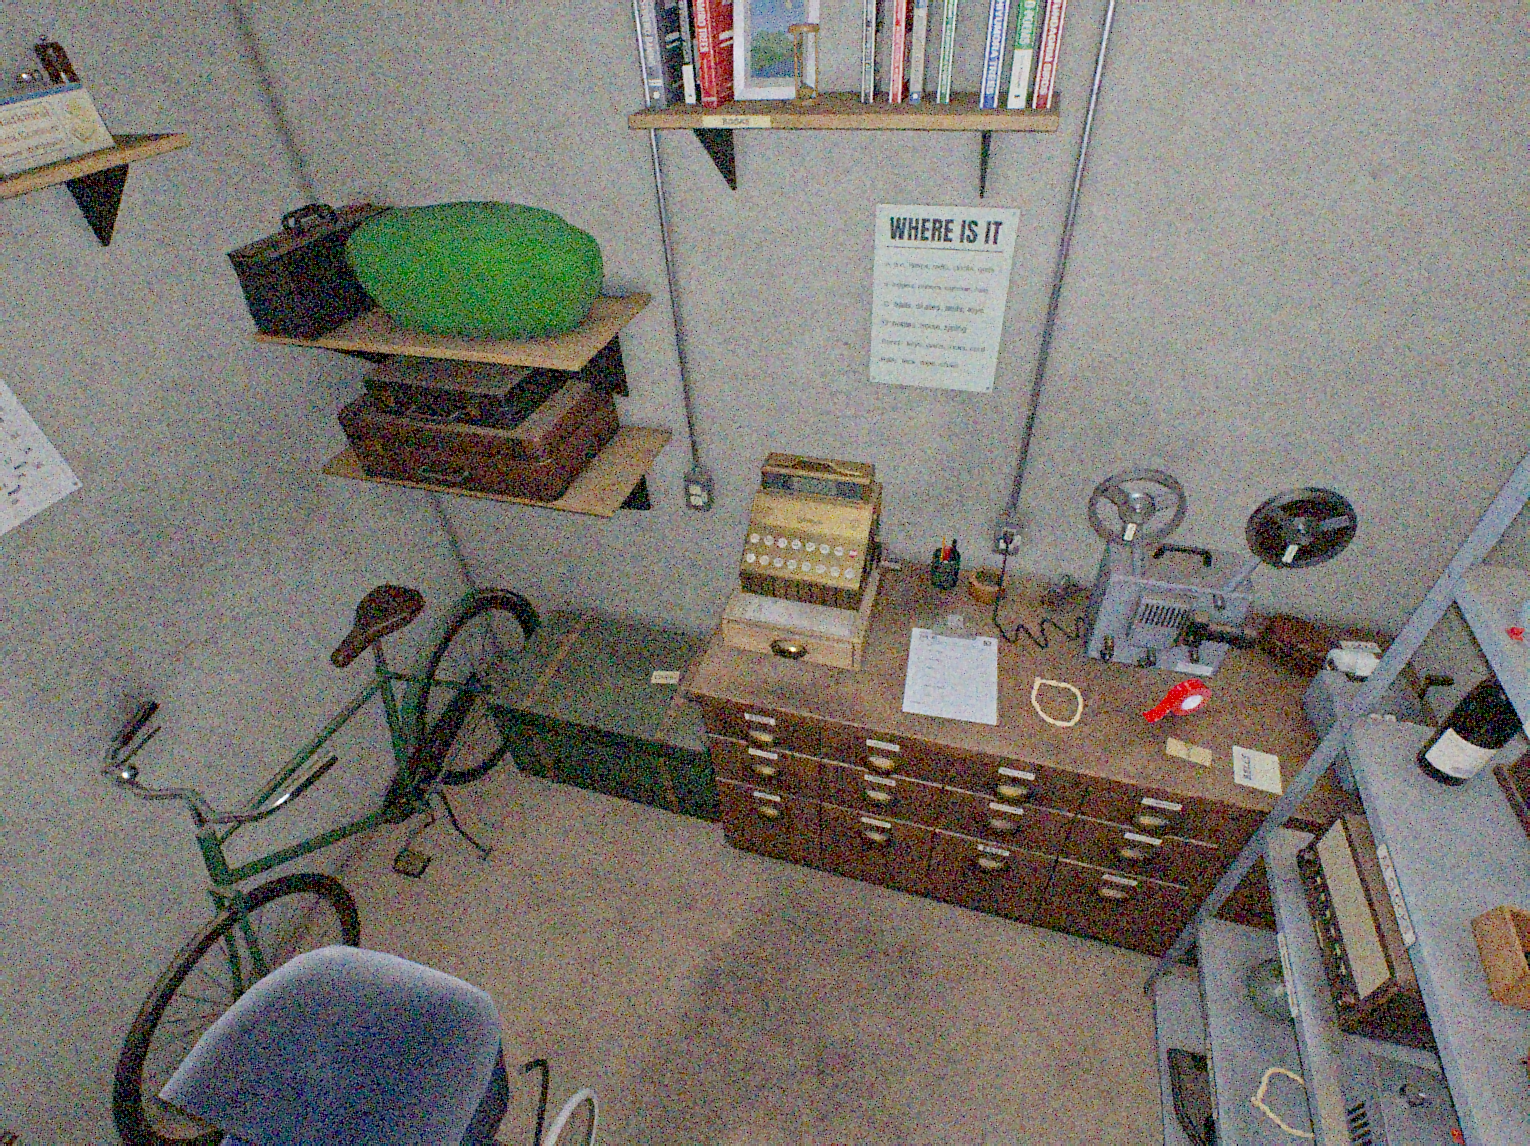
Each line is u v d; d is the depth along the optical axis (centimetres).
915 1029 205.3
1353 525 139.2
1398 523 170.8
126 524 168.3
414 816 264.0
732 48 142.3
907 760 181.2
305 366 207.1
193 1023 203.1
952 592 207.2
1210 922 178.5
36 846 159.8
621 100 161.5
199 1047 118.5
